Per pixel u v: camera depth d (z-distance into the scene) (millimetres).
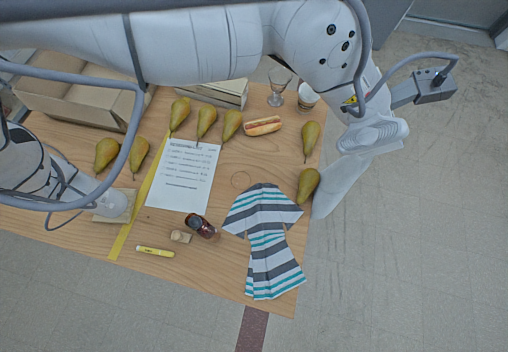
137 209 761
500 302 1366
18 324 1301
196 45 160
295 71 212
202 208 763
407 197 1615
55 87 892
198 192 785
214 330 1298
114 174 175
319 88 227
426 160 1729
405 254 1466
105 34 148
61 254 1448
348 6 170
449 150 1765
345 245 1485
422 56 234
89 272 1409
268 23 215
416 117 1882
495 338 1295
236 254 710
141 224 743
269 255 695
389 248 1480
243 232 734
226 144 861
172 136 872
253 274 682
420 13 2319
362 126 309
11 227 735
